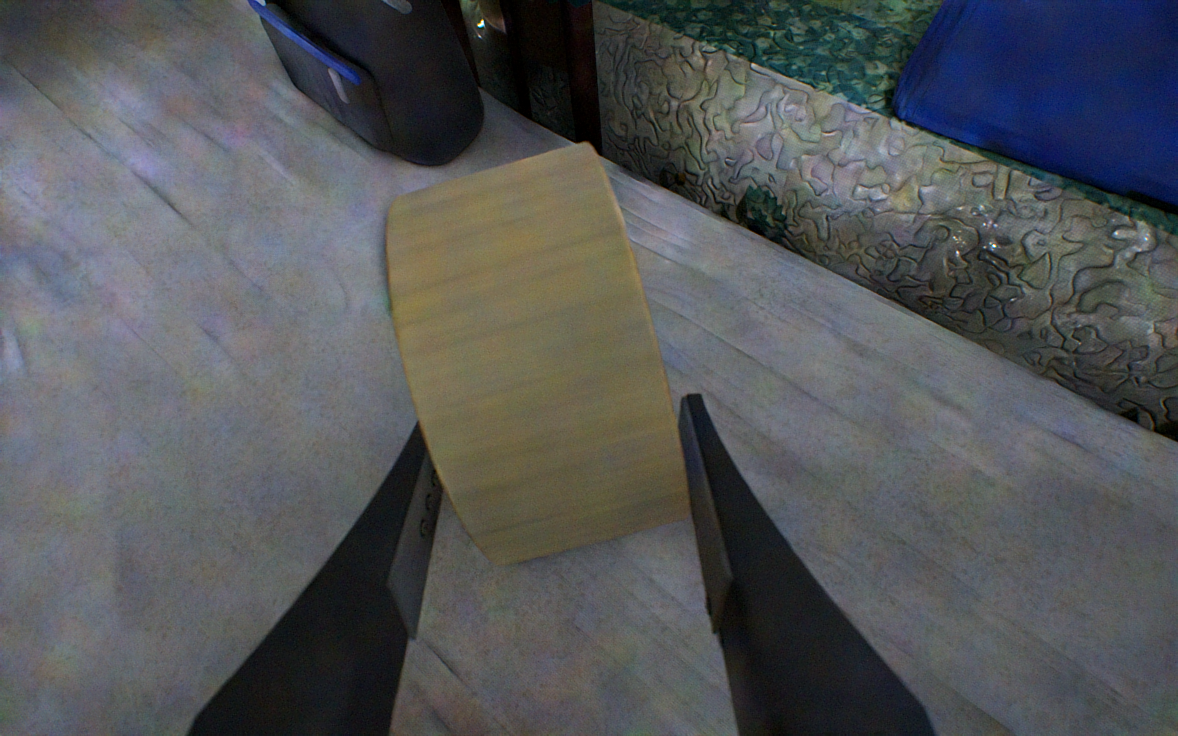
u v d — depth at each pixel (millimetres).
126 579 347
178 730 311
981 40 391
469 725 294
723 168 504
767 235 524
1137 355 376
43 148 480
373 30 387
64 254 446
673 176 553
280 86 515
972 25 394
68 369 413
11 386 407
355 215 468
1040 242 383
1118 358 384
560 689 299
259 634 331
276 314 430
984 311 426
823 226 473
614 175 466
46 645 333
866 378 362
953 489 324
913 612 297
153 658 328
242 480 370
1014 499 318
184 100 504
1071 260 376
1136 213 363
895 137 418
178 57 522
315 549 351
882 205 432
